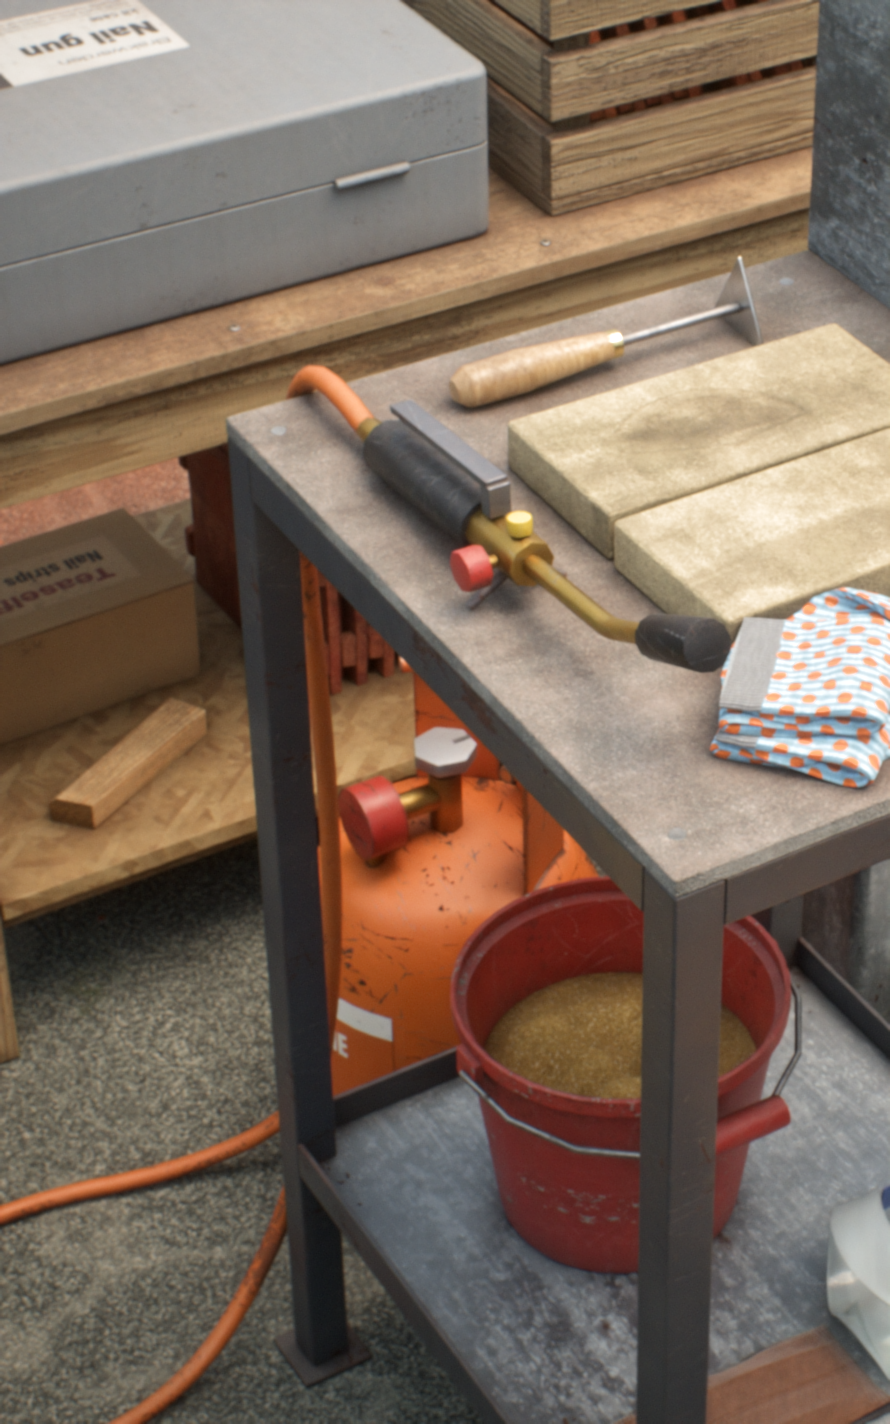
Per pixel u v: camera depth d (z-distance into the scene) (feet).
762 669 5.300
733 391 6.050
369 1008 7.625
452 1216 7.070
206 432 7.624
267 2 8.000
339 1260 7.401
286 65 7.703
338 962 7.163
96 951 8.768
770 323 6.482
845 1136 7.321
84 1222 7.928
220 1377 7.533
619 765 5.250
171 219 7.431
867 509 5.726
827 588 5.527
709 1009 5.221
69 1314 7.677
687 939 5.099
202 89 7.578
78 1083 8.336
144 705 8.827
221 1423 7.418
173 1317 7.682
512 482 5.953
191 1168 8.024
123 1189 7.994
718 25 8.068
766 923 7.687
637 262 8.121
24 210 7.197
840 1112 7.386
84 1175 8.062
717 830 5.118
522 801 7.460
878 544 5.633
